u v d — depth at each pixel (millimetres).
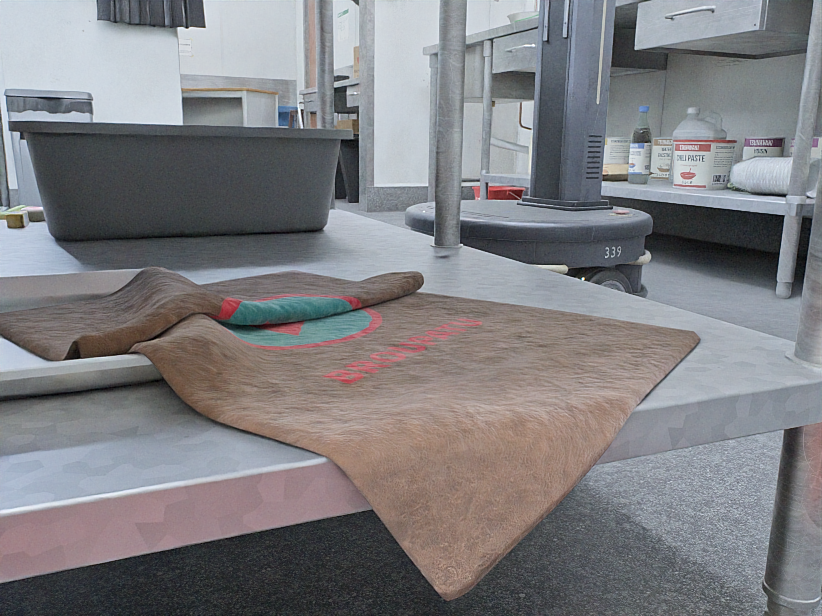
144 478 345
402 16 4036
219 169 1176
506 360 519
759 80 2849
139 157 1117
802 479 561
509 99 3617
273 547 724
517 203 1678
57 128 1039
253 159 1195
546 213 1482
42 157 1064
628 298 773
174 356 446
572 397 444
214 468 357
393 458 376
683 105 3220
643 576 686
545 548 730
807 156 1883
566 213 1490
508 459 400
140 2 3469
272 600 641
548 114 1580
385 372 487
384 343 558
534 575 684
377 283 720
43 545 323
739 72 2933
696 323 668
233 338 510
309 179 1250
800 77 2686
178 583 663
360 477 366
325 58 1642
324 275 838
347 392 447
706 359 555
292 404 425
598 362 518
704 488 866
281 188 1233
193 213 1181
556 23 1533
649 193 2403
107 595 645
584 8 1479
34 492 330
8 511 315
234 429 405
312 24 8479
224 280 797
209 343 469
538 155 1619
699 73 3124
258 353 516
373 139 4112
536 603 643
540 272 921
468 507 392
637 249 1455
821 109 2618
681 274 2320
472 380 464
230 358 471
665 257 2672
